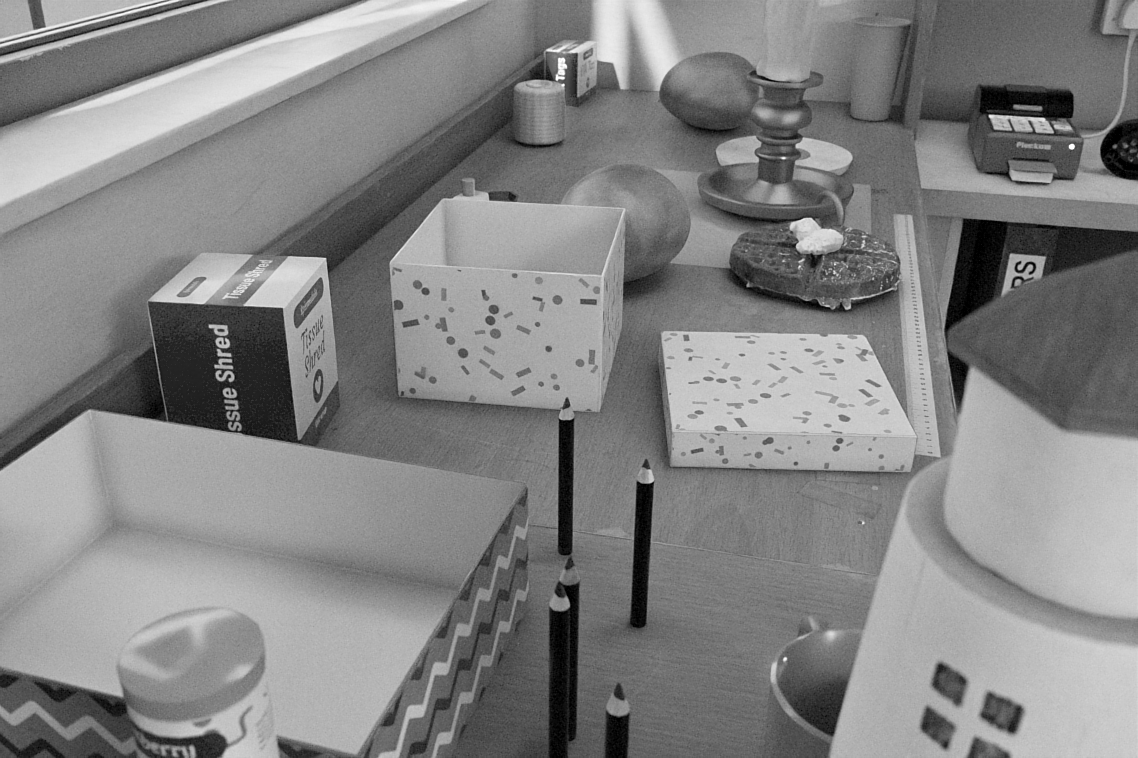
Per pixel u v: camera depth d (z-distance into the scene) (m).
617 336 1.009
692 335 0.963
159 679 0.375
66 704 0.492
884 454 0.815
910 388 0.944
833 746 0.364
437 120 1.556
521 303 0.867
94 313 0.857
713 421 0.825
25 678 0.493
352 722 0.588
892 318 1.078
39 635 0.649
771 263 1.125
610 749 0.464
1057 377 0.259
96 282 0.855
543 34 1.993
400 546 0.686
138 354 0.857
